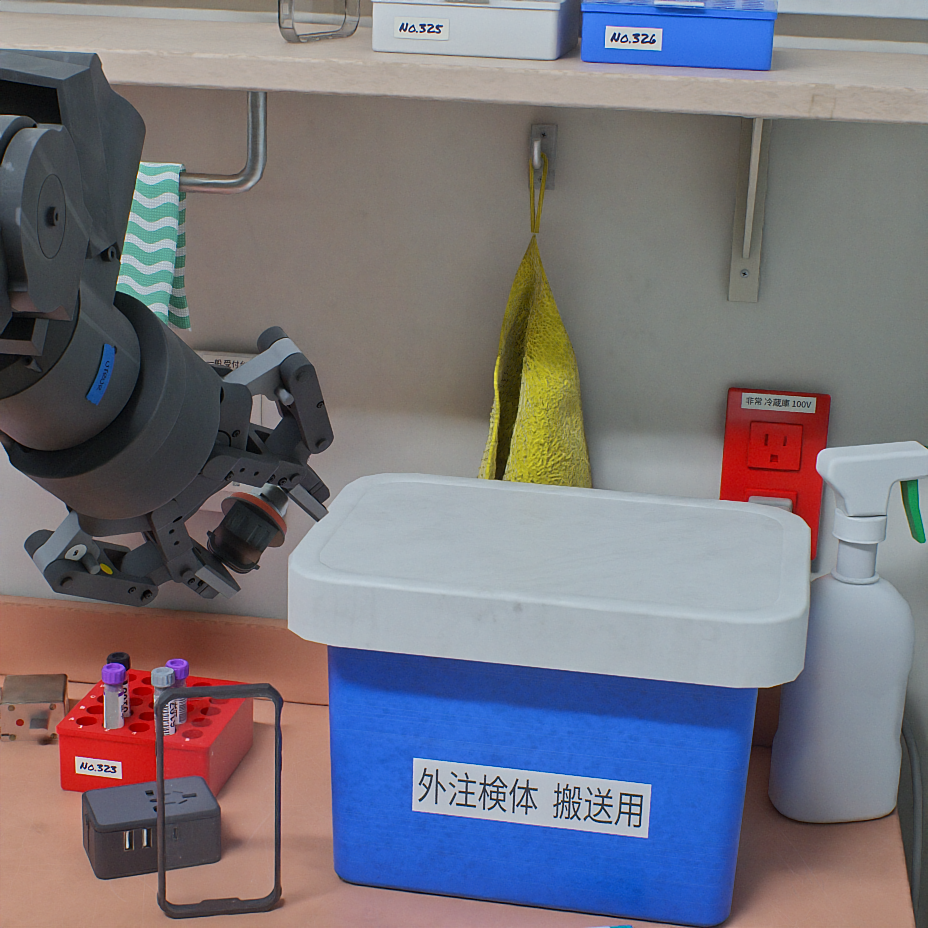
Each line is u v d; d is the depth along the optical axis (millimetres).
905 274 1277
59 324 628
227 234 1337
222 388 725
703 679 1046
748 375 1312
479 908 1139
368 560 1104
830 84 1022
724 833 1101
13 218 549
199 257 1345
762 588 1083
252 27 1241
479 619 1059
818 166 1264
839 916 1144
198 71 1068
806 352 1302
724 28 1069
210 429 703
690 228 1289
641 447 1338
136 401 673
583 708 1090
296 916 1123
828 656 1216
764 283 1292
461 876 1140
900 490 1320
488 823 1125
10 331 601
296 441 784
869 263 1278
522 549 1132
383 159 1306
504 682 1094
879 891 1174
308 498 809
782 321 1298
